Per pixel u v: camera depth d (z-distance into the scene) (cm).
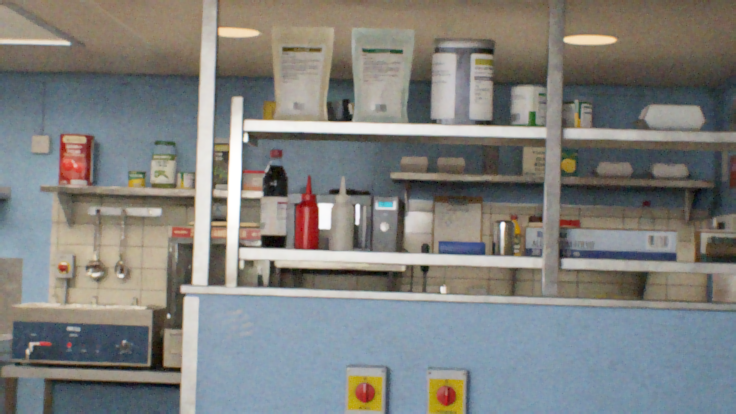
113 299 632.8
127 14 474.7
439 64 364.7
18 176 638.3
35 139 634.9
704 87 621.0
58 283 634.7
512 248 361.8
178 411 629.5
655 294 618.2
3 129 639.6
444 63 364.4
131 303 589.0
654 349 341.6
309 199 361.8
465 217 623.9
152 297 631.8
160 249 632.4
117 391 631.4
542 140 363.5
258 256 360.5
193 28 500.3
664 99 621.8
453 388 336.7
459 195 625.7
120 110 636.6
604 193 621.8
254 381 347.3
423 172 606.5
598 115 623.3
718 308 339.9
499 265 356.7
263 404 346.9
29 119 639.0
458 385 336.7
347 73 611.0
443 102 364.0
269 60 577.3
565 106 367.6
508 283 622.3
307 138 380.1
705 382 340.6
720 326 340.9
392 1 435.3
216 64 355.6
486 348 344.1
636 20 455.7
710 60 539.0
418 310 345.5
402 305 345.8
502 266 356.6
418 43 519.0
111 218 634.4
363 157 629.0
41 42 548.1
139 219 633.6
